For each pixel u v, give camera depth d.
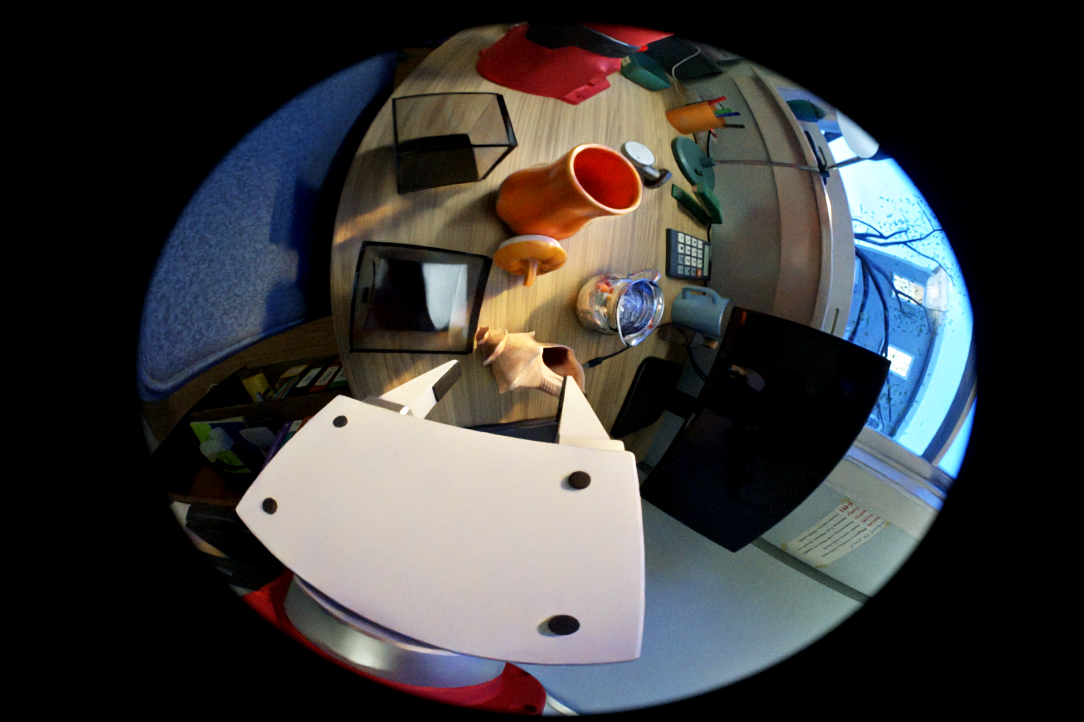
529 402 0.295
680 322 0.376
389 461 0.050
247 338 0.067
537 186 0.113
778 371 0.250
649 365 0.388
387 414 0.067
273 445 0.223
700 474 0.340
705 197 0.230
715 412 0.331
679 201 0.271
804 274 0.235
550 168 0.098
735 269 0.364
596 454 0.065
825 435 0.180
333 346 0.629
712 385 0.337
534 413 0.308
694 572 0.265
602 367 0.340
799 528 0.225
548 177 0.102
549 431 0.307
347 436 0.053
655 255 0.299
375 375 0.179
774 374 0.256
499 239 0.186
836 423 0.168
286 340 0.493
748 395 0.289
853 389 0.149
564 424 0.098
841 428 0.159
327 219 0.124
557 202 0.118
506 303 0.221
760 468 0.257
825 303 0.202
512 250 0.158
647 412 0.468
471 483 0.051
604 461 0.063
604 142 0.165
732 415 0.308
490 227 0.175
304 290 0.131
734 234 0.333
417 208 0.132
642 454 0.618
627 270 0.284
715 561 0.281
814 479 0.176
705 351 0.474
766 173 0.188
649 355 0.396
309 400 0.335
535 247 0.156
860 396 0.138
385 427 0.061
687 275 0.341
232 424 0.175
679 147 0.196
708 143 0.209
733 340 0.306
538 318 0.248
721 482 0.306
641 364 0.386
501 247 0.167
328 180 0.085
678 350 0.452
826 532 0.154
